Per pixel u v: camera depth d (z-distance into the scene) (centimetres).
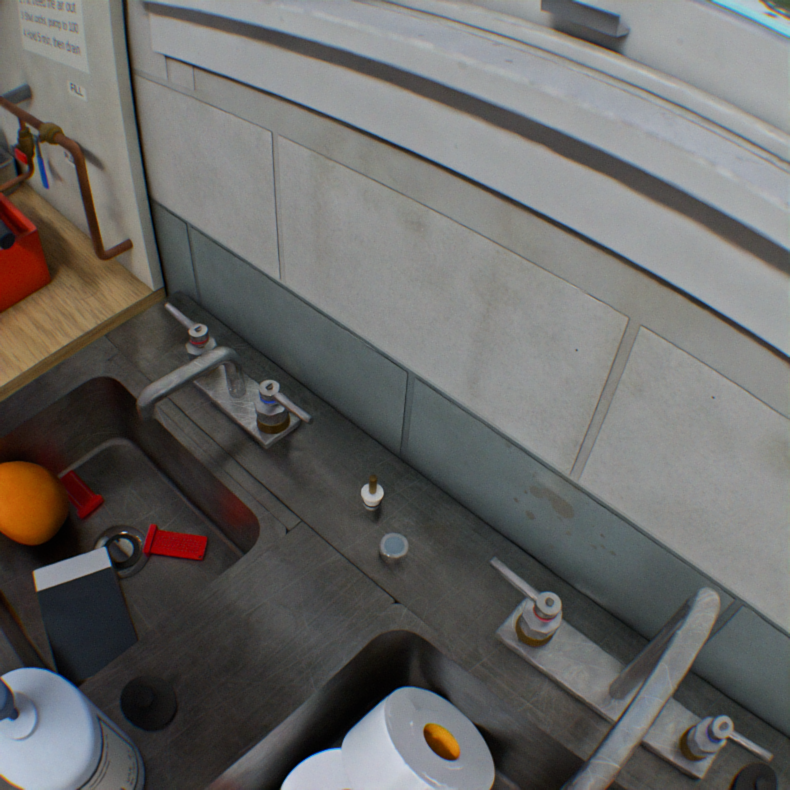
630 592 65.3
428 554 72.6
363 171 60.9
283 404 76.9
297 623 66.4
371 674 71.8
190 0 56.0
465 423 70.2
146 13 70.3
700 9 34.7
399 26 44.7
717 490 50.7
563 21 42.5
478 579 70.7
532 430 63.4
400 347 71.1
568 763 59.3
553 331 55.1
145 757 55.0
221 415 84.6
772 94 34.6
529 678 63.0
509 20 43.5
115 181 93.4
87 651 70.3
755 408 44.4
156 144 84.9
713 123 37.2
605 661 63.0
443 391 70.2
